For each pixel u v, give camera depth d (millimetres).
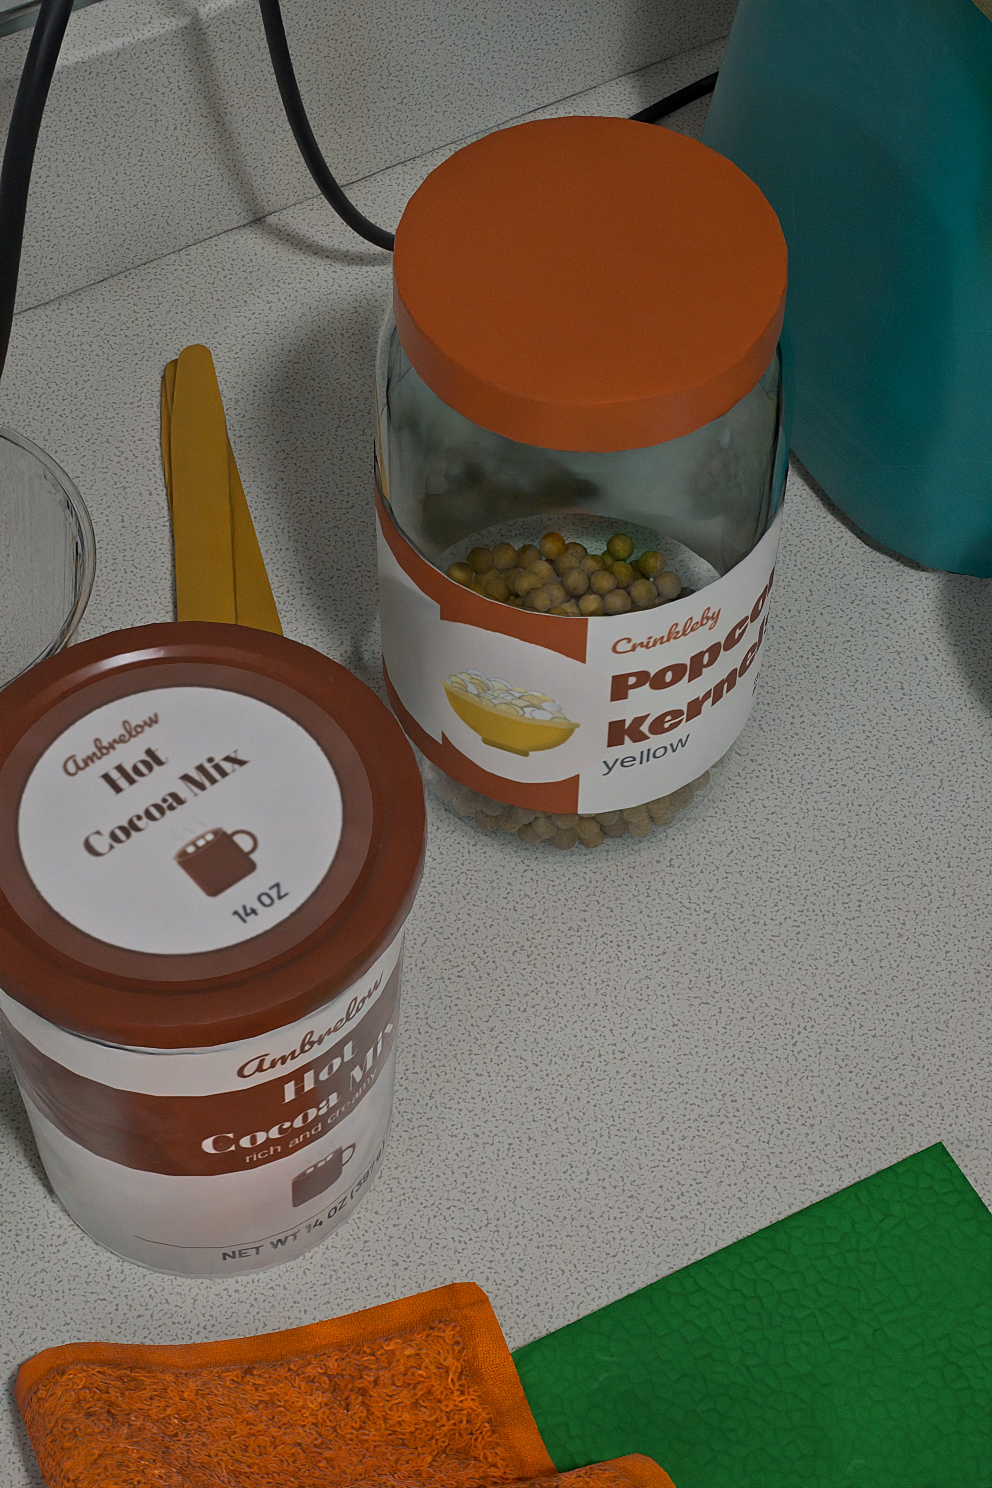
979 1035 808
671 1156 788
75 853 680
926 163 796
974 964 819
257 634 711
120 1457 700
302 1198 743
